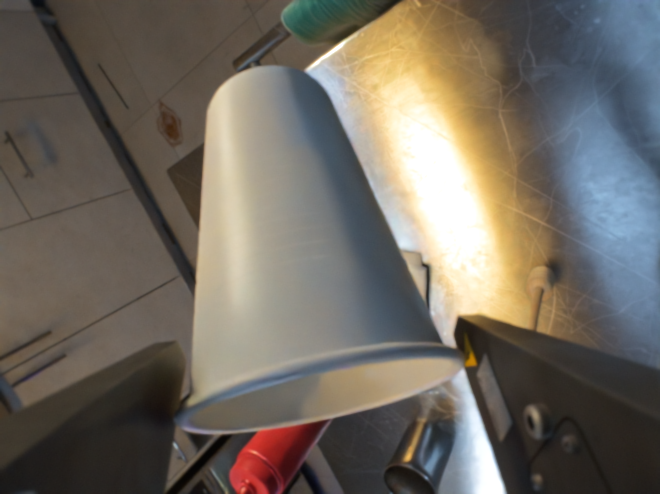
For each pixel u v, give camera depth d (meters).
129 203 1.771
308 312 0.100
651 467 0.055
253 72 0.151
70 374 1.434
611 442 0.063
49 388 1.376
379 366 0.159
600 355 0.081
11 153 1.477
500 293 0.392
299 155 0.129
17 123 1.518
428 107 0.359
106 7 1.617
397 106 0.371
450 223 0.389
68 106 1.680
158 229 1.905
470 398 0.451
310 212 0.117
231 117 0.143
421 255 0.414
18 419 0.071
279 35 0.410
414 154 0.380
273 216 0.117
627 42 0.283
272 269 0.108
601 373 0.071
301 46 1.319
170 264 1.841
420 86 0.356
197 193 0.522
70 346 1.458
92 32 1.699
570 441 0.072
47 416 0.072
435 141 0.367
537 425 0.079
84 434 0.073
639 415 0.057
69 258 1.533
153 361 0.107
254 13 1.350
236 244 0.116
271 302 0.103
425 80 0.352
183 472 1.636
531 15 0.302
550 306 0.375
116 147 1.855
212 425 0.134
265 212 0.118
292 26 0.395
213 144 0.145
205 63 1.506
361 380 0.162
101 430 0.079
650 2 0.270
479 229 0.379
